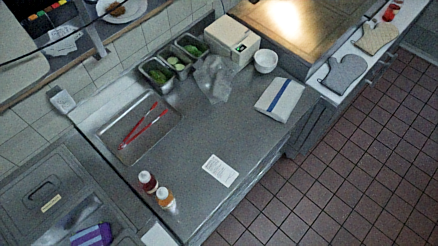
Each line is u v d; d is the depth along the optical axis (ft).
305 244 6.245
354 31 5.407
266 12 4.999
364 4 5.128
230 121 4.386
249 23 4.856
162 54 4.703
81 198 3.840
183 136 4.252
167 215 3.684
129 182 3.898
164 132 4.278
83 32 3.608
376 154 7.319
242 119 4.405
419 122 7.803
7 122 3.501
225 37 4.646
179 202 3.768
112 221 4.155
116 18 3.668
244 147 4.170
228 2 5.479
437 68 8.765
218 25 4.785
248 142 4.211
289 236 6.324
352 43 5.271
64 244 3.997
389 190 6.855
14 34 2.630
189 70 4.663
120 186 3.935
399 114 7.926
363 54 5.137
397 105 8.074
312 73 4.862
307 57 4.483
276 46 4.728
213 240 6.273
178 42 4.823
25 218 3.685
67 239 4.030
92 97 4.221
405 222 6.492
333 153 7.325
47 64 3.134
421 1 5.879
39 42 3.518
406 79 8.542
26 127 3.756
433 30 9.591
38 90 3.551
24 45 2.766
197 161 4.057
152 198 3.792
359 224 6.461
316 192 6.819
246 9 5.034
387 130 7.671
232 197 5.342
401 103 8.109
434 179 7.002
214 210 3.721
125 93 4.633
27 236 3.578
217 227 6.409
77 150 4.199
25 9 7.381
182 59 4.751
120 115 4.395
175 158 4.077
